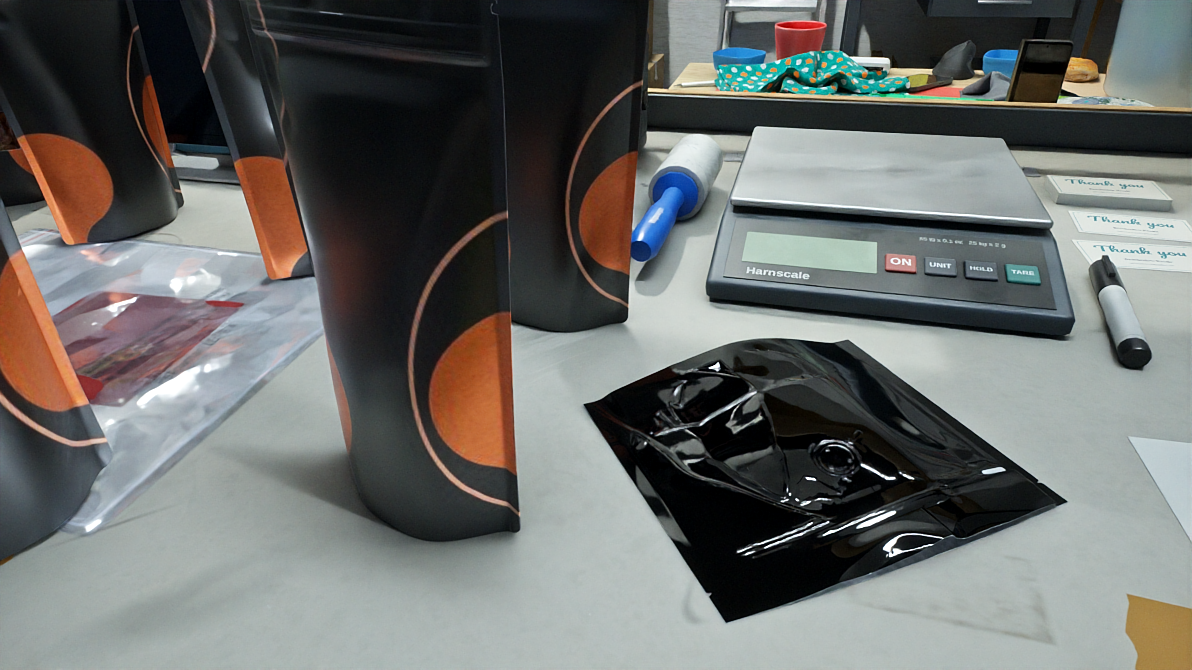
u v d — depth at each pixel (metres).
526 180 0.480
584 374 0.476
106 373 0.485
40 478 0.356
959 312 0.505
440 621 0.319
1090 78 1.485
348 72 0.279
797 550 0.343
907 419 0.425
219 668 0.303
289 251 0.589
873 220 0.579
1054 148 0.836
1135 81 1.315
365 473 0.359
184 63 0.820
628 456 0.406
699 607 0.321
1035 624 0.310
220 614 0.325
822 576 0.329
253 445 0.424
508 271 0.281
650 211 0.612
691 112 0.929
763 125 0.913
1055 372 0.465
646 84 0.833
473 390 0.312
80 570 0.349
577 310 0.512
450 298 0.291
